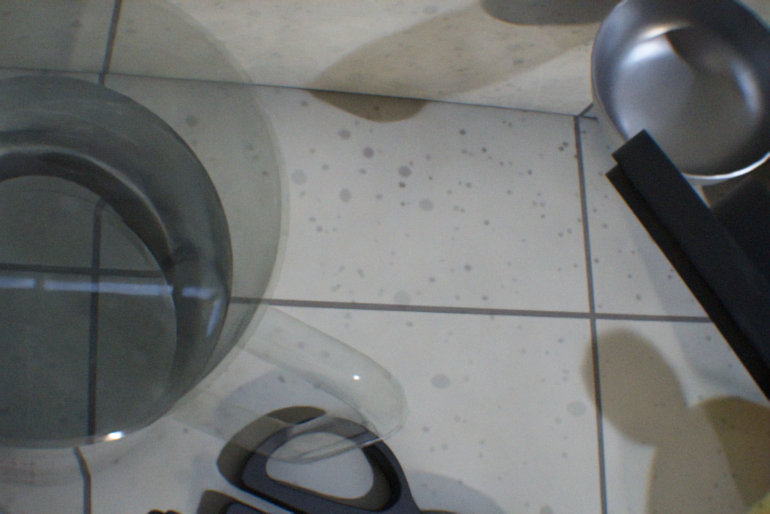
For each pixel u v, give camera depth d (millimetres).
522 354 473
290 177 467
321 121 477
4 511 401
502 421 463
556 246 491
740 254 121
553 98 492
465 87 480
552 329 480
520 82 476
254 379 441
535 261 486
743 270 120
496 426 462
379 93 484
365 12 417
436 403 458
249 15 416
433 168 485
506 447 461
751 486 486
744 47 382
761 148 370
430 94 486
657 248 505
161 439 425
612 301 491
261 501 429
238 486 423
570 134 508
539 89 483
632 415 480
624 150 137
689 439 484
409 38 437
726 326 119
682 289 503
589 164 507
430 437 453
